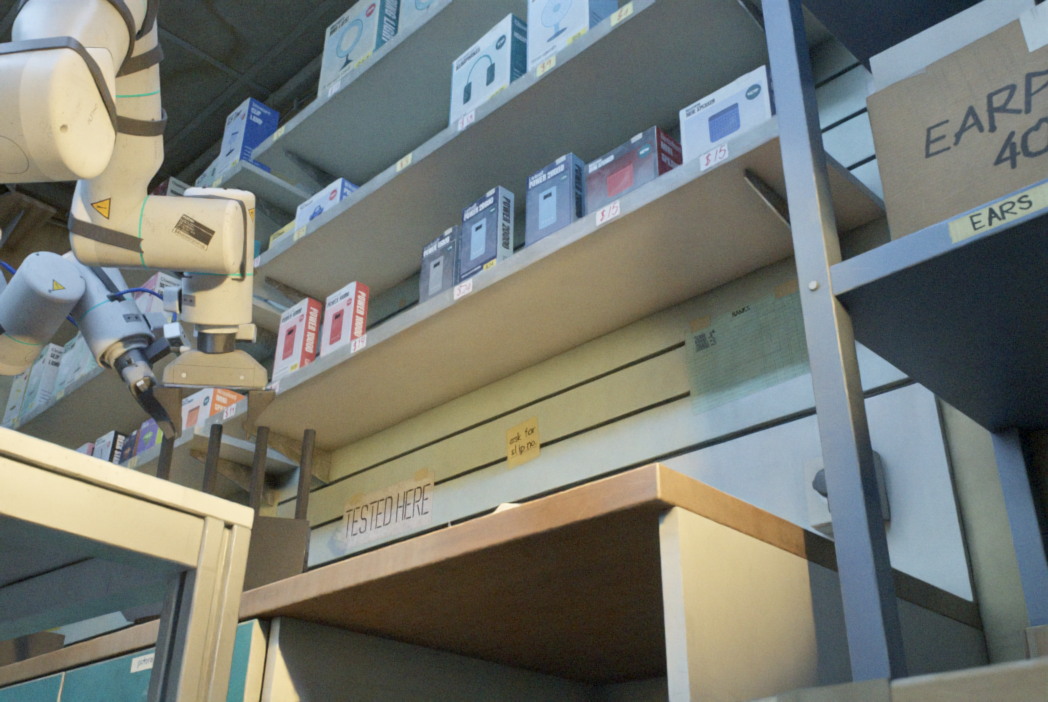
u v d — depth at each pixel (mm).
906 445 1235
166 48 2970
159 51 1304
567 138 1755
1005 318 922
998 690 342
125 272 2811
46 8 978
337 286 2201
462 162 1819
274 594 1104
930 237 847
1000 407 1084
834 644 878
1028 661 340
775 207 1307
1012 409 1088
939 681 359
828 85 1515
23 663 1535
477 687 1281
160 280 2596
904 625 981
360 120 2236
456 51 2047
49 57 904
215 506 757
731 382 1448
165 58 3006
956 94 960
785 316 1422
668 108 1684
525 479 1684
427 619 1121
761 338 1438
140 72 1282
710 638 756
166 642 723
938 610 1045
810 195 950
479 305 1593
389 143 2301
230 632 735
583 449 1612
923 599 1029
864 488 812
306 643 1130
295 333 1941
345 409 1948
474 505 1753
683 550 769
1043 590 1048
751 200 1340
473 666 1287
